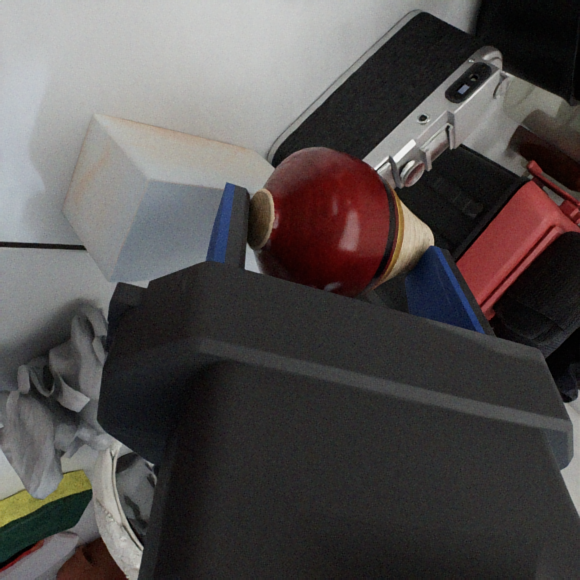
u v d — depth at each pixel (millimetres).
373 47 265
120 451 431
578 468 435
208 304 92
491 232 312
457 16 294
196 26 192
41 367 242
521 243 305
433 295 164
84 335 243
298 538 69
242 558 65
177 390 95
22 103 170
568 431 105
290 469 76
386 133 245
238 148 252
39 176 195
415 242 170
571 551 83
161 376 92
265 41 219
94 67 178
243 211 145
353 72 264
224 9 194
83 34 167
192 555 64
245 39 212
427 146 245
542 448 99
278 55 230
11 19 150
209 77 214
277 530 69
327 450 81
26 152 184
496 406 100
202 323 88
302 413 85
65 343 255
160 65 195
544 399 106
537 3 266
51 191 204
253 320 93
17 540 369
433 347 106
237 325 91
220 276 99
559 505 89
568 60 266
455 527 79
